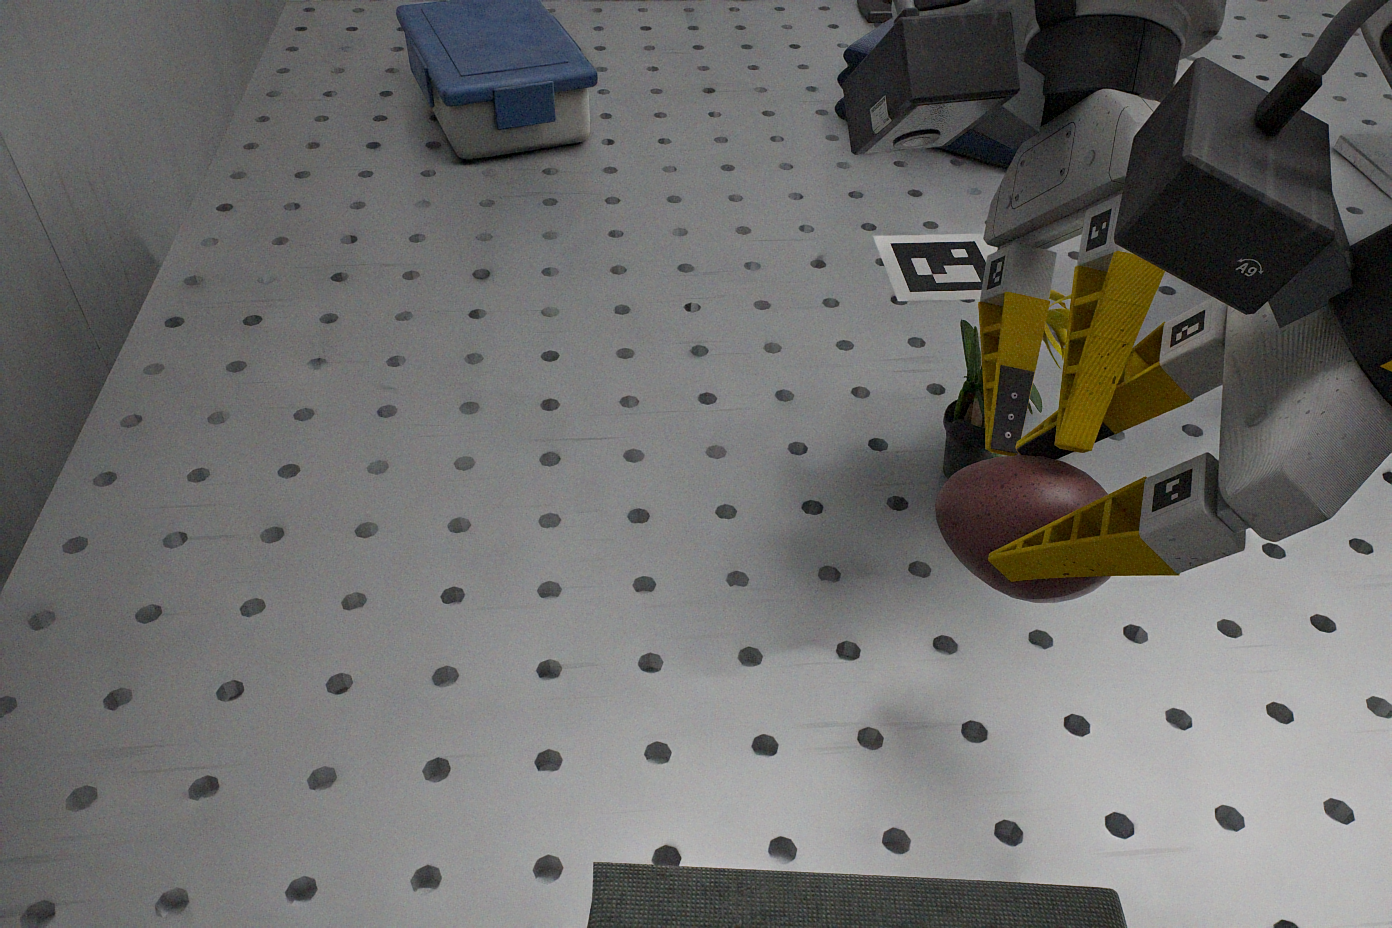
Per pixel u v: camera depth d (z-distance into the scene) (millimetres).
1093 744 501
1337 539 604
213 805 466
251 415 654
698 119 970
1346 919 445
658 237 820
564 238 815
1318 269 314
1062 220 444
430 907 436
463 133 875
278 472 620
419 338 717
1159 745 502
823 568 578
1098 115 413
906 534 596
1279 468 311
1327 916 446
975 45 403
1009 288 471
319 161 890
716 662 528
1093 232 407
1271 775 492
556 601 554
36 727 493
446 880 444
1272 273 298
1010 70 406
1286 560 591
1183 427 675
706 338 726
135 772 477
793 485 623
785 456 641
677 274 783
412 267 779
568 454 637
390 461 628
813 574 573
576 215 840
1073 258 825
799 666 528
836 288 775
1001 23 405
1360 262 317
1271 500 317
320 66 1026
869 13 1141
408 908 435
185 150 1580
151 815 462
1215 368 395
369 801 469
